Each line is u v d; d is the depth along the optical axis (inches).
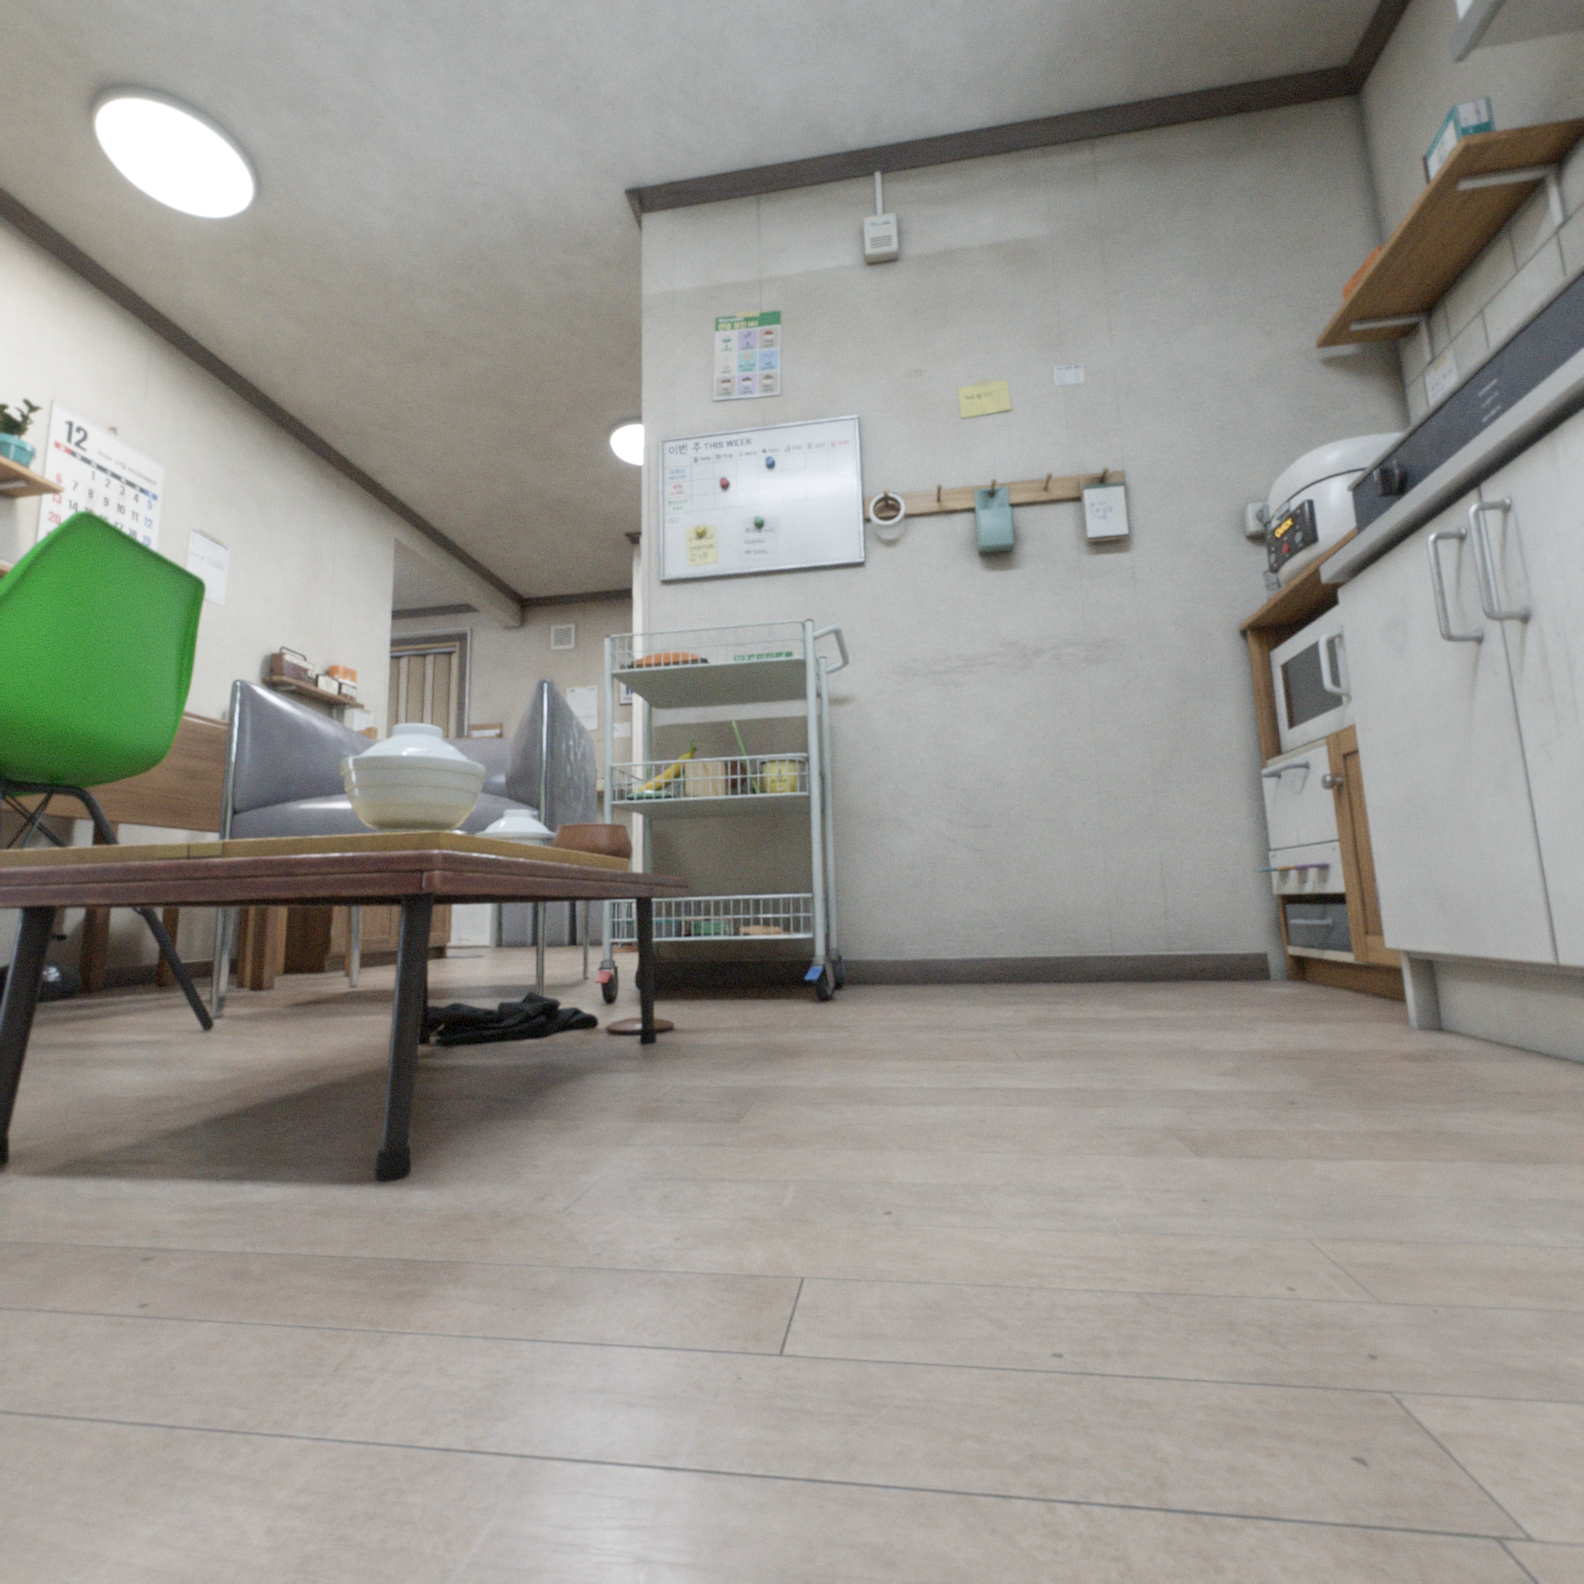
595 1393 12.88
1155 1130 26.51
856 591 82.97
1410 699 42.15
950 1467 10.97
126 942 101.80
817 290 88.58
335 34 75.47
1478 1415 11.75
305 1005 72.49
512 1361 13.87
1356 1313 14.68
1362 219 79.98
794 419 86.83
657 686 74.50
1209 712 75.71
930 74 80.61
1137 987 68.55
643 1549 9.71
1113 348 82.23
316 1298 16.37
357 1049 47.35
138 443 106.84
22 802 63.55
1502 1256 16.78
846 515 83.78
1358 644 46.68
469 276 104.49
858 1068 37.87
